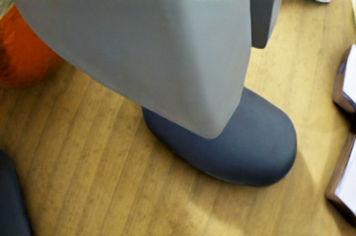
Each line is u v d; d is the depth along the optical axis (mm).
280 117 168
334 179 171
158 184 178
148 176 179
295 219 175
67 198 174
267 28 96
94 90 191
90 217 172
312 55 203
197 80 52
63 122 185
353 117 185
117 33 52
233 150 160
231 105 87
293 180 181
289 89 195
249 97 170
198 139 161
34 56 145
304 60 201
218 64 57
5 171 157
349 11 218
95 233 170
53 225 169
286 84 196
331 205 177
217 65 56
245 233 173
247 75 196
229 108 87
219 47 53
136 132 185
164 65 50
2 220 145
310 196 179
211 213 175
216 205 176
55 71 193
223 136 161
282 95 194
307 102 194
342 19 214
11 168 162
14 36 122
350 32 212
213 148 160
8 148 179
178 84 53
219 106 73
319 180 181
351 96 175
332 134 189
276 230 173
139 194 177
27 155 179
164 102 69
